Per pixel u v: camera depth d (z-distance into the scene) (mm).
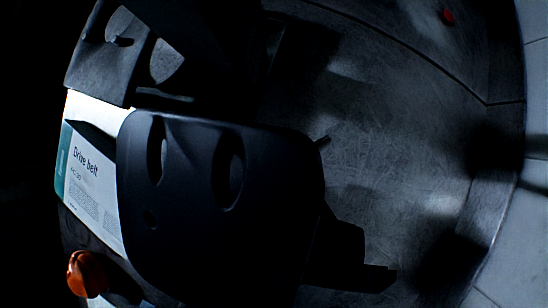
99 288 187
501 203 160
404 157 221
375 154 219
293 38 206
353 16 206
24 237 798
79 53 100
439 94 216
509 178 156
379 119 216
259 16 104
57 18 728
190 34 76
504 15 154
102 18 100
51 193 1069
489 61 210
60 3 672
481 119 220
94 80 103
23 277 608
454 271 196
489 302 118
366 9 205
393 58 211
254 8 90
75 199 172
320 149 217
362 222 225
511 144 161
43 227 1083
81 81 102
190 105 198
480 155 220
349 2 203
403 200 225
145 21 66
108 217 175
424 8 205
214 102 198
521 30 129
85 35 90
